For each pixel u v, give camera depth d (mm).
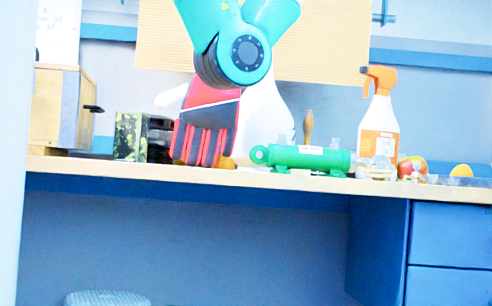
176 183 1903
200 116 1466
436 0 2020
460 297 1423
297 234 1988
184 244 1966
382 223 1600
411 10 2015
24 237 1935
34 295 1936
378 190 1383
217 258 1972
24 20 829
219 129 1481
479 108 2027
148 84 1962
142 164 1352
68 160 1342
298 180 1372
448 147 2019
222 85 1127
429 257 1419
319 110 1994
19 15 821
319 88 1995
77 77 1402
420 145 2014
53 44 1920
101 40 1954
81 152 1916
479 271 1427
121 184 1893
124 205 1955
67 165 1341
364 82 1762
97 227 1949
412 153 2012
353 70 1760
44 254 1939
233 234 1975
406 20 2014
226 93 1469
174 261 1963
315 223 1991
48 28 1920
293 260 1986
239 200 1915
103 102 1953
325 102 1996
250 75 1105
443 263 1421
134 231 1956
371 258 1670
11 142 822
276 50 1747
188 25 1102
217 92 1465
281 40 1748
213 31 1085
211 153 1481
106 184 1890
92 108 1490
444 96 2020
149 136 1585
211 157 1481
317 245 1991
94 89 1638
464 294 1424
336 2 1761
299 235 1988
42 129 1398
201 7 1076
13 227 835
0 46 806
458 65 2000
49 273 1939
